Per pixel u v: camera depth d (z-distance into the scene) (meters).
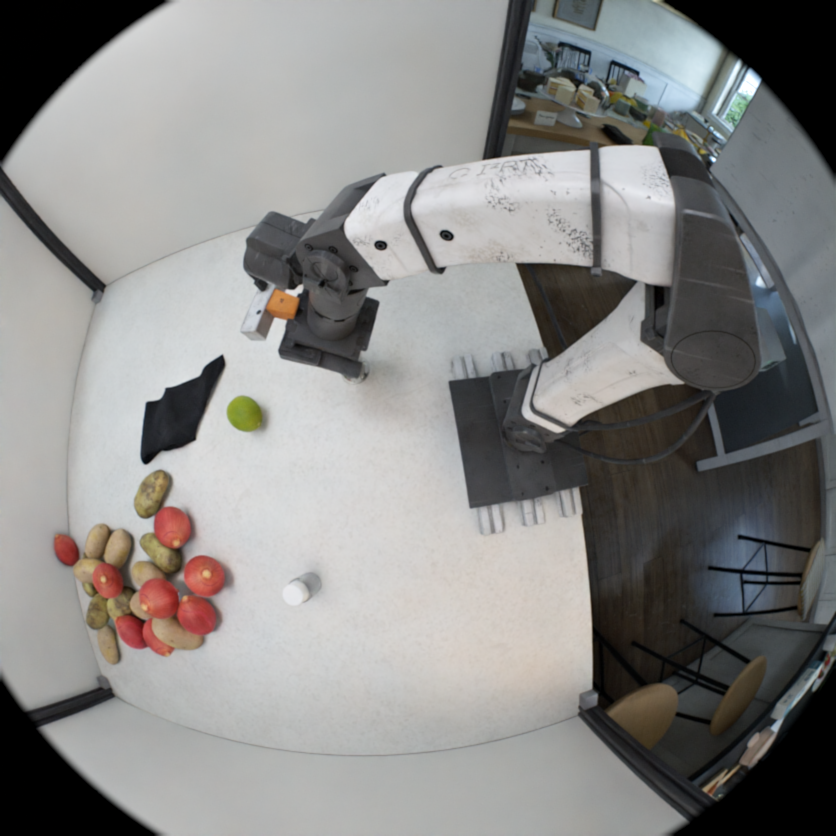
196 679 0.415
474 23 0.244
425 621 0.466
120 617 0.385
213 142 0.407
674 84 1.324
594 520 1.212
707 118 1.497
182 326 0.595
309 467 0.526
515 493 0.473
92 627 0.340
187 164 0.430
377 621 0.465
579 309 1.456
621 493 1.238
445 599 0.476
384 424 0.545
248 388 0.559
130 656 0.408
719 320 0.106
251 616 0.459
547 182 0.118
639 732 0.436
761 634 0.785
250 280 0.620
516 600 0.474
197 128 0.358
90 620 0.344
